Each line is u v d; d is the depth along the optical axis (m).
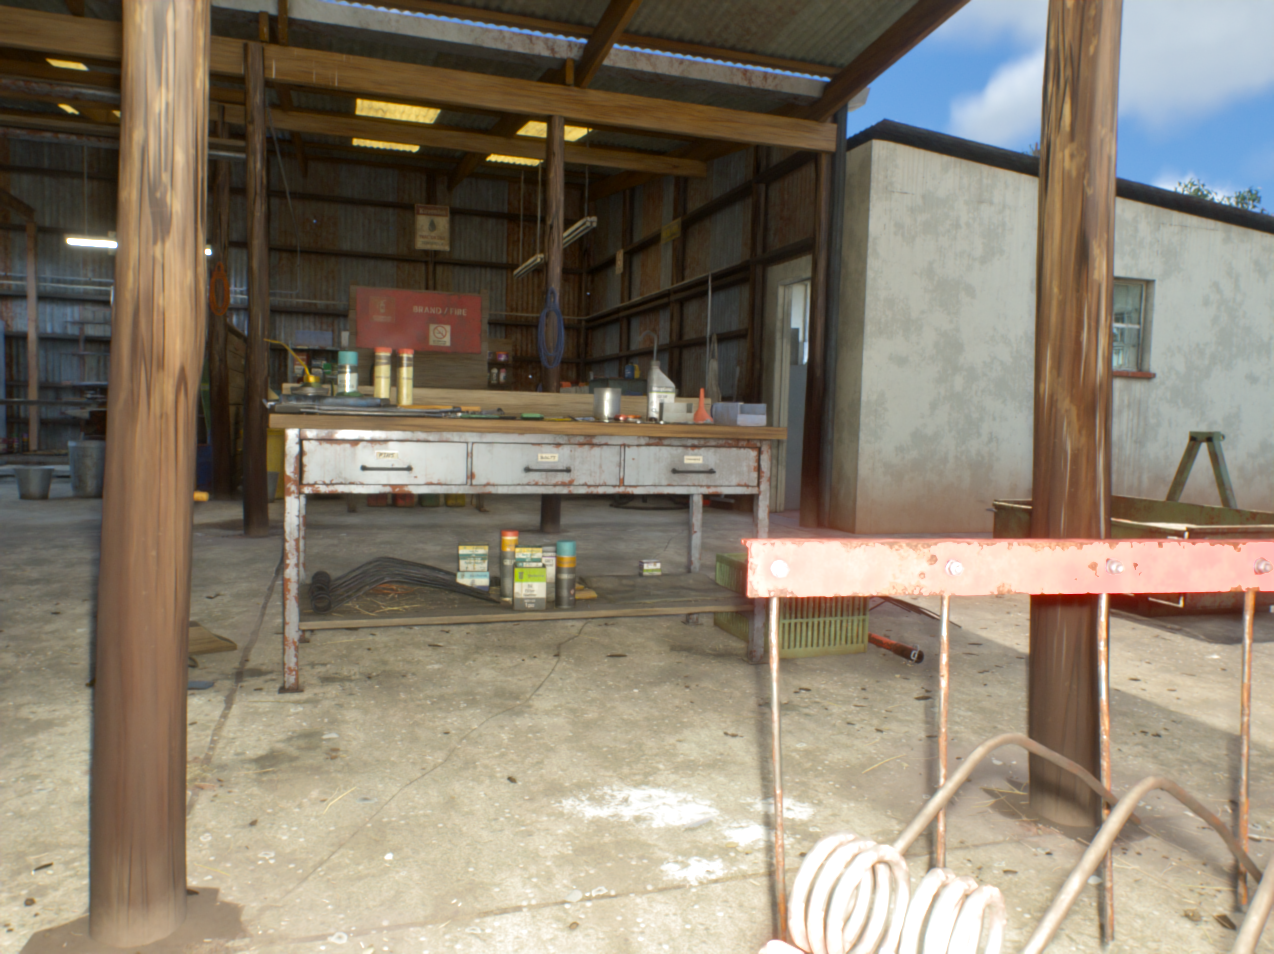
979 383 7.044
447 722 2.437
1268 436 8.002
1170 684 3.006
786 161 7.413
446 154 11.518
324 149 11.727
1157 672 3.150
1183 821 1.952
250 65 5.580
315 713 2.478
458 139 8.272
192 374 1.406
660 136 9.048
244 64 5.605
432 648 3.182
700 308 9.547
